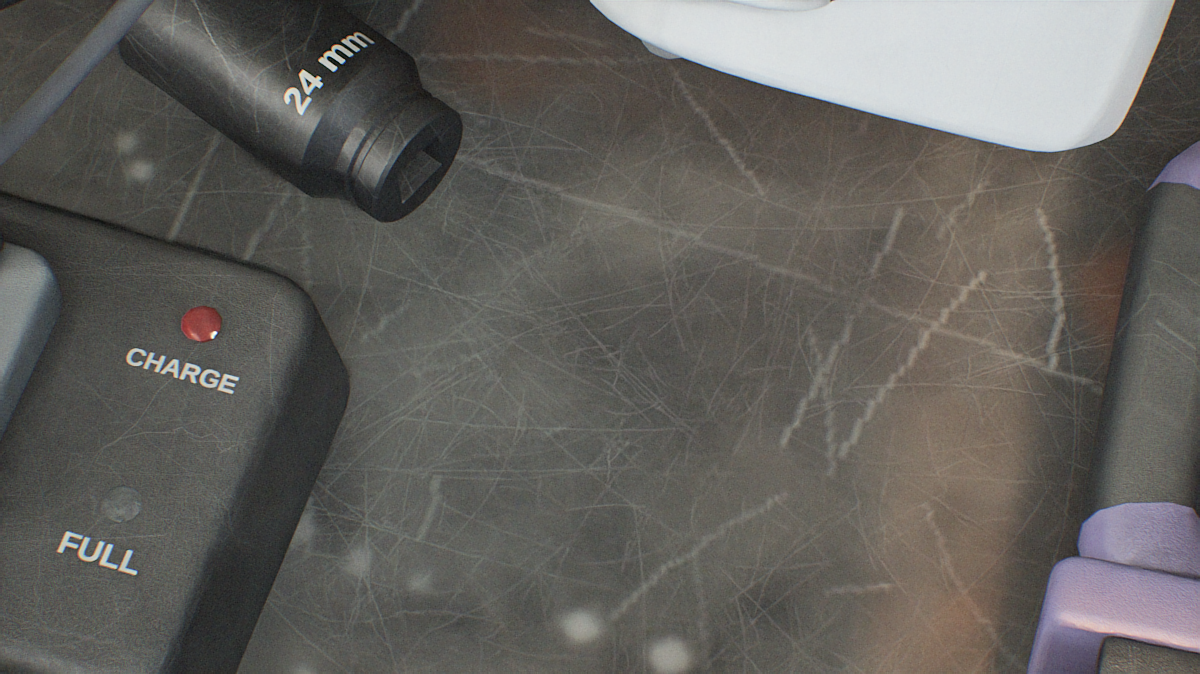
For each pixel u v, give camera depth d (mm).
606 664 747
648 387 779
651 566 758
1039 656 694
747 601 753
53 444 723
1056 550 758
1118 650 670
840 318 787
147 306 739
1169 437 710
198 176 808
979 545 759
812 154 808
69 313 738
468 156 809
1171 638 671
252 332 735
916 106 436
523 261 796
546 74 820
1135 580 676
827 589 755
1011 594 753
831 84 434
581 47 824
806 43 431
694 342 785
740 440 772
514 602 754
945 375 780
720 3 428
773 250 796
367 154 771
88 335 736
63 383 730
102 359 733
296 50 775
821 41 431
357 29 783
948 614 751
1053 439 771
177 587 707
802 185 804
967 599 753
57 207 804
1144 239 736
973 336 784
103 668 699
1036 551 758
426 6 830
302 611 754
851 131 811
